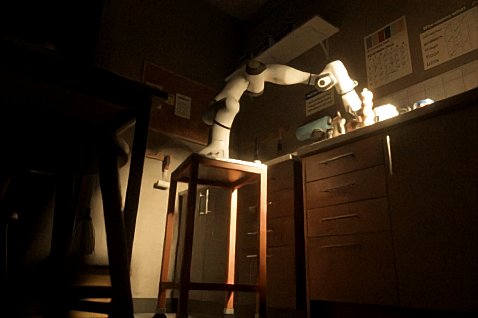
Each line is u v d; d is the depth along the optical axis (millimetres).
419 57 2249
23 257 2317
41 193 2461
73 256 2465
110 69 2950
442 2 2214
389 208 1551
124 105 1074
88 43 3100
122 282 625
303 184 1960
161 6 3413
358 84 2570
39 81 1044
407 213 1479
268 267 2047
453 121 1419
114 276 627
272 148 3150
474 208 1296
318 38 2845
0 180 536
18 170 3664
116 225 653
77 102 1158
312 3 3169
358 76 2586
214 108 1963
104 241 2605
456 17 2123
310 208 1884
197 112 3348
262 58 3203
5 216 1454
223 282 2339
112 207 661
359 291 1569
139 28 3210
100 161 689
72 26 2951
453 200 1355
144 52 3180
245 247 2243
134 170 1033
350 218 1683
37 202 2435
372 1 2644
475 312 1230
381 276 1507
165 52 3314
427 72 2185
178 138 3170
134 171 1032
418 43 2276
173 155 3103
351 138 1731
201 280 2539
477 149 1331
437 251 1359
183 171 1801
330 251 1730
